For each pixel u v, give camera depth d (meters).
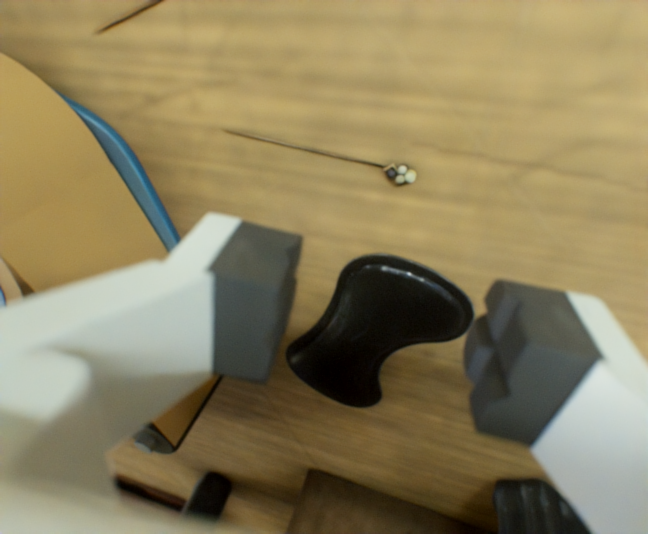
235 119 0.125
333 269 0.150
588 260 0.117
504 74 0.095
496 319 0.060
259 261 0.053
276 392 0.216
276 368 0.202
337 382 0.182
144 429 0.160
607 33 0.085
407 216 0.127
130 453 0.361
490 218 0.118
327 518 0.236
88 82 0.134
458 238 0.126
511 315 0.058
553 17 0.086
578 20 0.085
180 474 0.352
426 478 0.222
